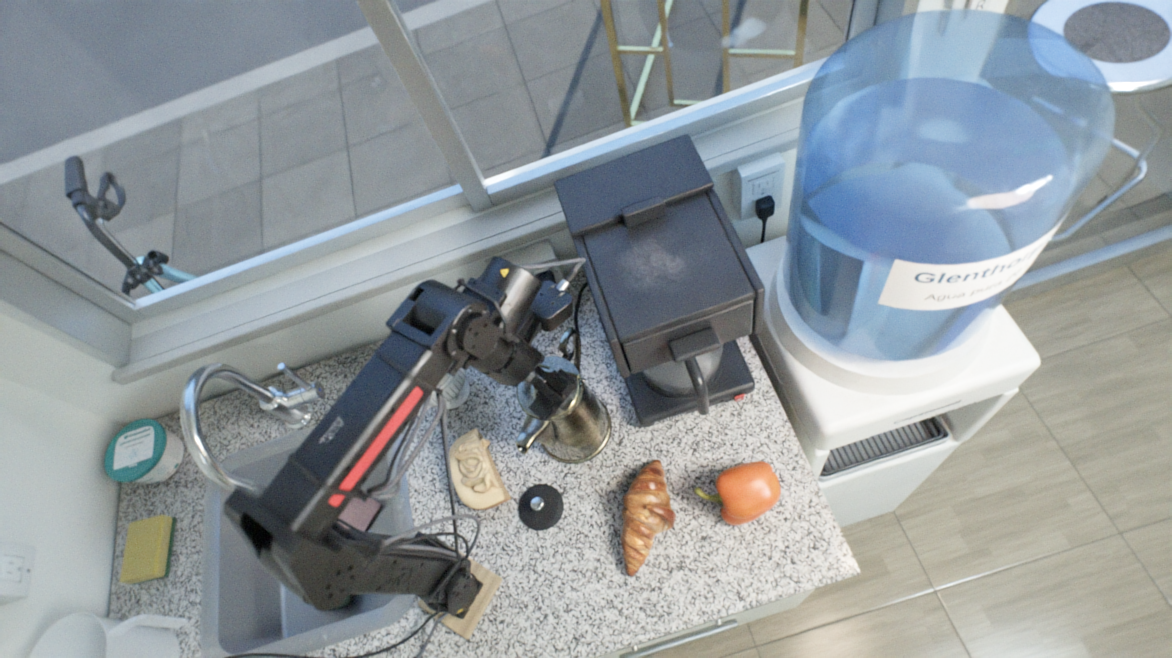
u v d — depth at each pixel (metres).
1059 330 1.799
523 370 0.743
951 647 1.515
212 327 1.054
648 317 0.716
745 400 0.968
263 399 1.031
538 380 0.756
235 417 1.147
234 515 0.539
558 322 0.750
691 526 0.901
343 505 0.568
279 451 1.094
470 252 1.015
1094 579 1.519
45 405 1.058
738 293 0.707
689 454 0.948
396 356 0.591
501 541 0.947
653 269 0.744
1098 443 1.649
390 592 0.701
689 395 0.950
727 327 0.753
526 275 0.679
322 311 1.038
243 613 1.031
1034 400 1.728
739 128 1.017
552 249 1.052
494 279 0.676
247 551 1.090
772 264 1.020
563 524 0.939
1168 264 1.821
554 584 0.903
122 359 1.047
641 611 0.864
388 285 1.026
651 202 0.758
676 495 0.925
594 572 0.900
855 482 1.211
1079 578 1.525
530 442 0.819
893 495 1.451
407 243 1.051
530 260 1.049
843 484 1.197
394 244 1.058
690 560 0.881
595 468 0.968
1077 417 1.687
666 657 1.628
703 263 0.734
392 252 1.048
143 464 1.068
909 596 1.580
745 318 0.746
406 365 0.584
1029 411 1.718
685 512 0.911
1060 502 1.606
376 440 0.573
